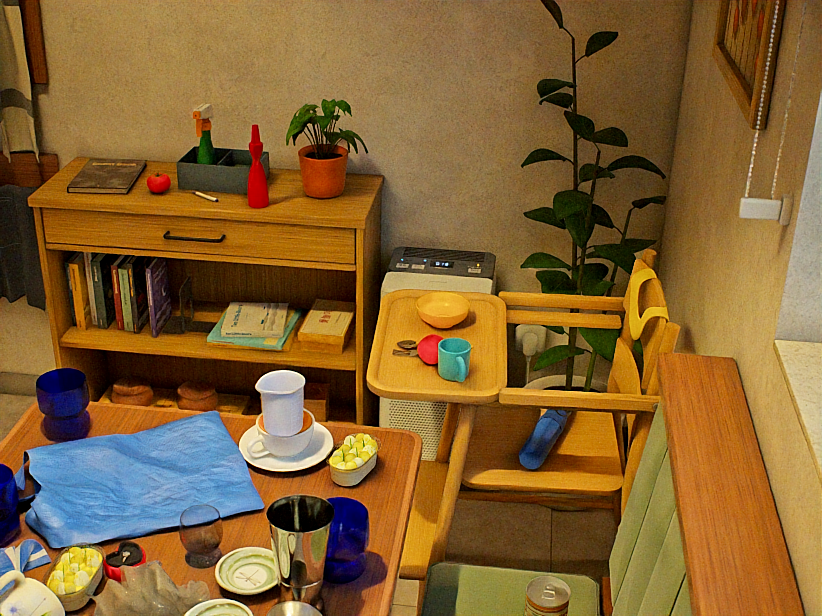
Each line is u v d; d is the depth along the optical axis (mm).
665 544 1546
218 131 2865
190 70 2799
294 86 2785
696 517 1391
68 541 1578
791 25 1538
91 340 2871
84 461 1737
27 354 3259
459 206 2878
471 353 2133
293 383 1767
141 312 2911
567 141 2763
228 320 2895
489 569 2001
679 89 2669
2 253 2985
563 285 2651
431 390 1986
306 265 2678
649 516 1669
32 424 1877
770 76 1625
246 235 2659
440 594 1934
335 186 2690
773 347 1515
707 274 2103
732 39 1959
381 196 2892
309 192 2701
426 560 2229
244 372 3180
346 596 1516
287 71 2770
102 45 2797
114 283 2863
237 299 3074
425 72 2728
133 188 2740
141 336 2897
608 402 1970
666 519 1587
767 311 1567
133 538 1615
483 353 2134
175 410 1928
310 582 1443
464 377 1993
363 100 2780
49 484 1640
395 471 1781
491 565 2680
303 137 2844
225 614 1463
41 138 2936
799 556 1294
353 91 2772
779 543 1347
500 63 2695
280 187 2766
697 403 1636
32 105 2802
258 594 1515
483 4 2635
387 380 2036
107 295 2908
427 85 2742
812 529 1248
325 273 3003
